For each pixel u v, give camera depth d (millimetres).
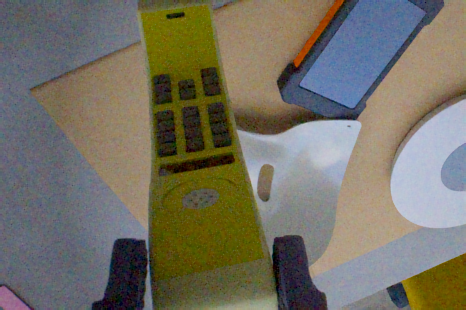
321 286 724
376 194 655
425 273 1294
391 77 562
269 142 534
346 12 483
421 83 580
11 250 529
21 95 444
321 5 491
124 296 192
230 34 477
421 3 502
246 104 524
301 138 551
